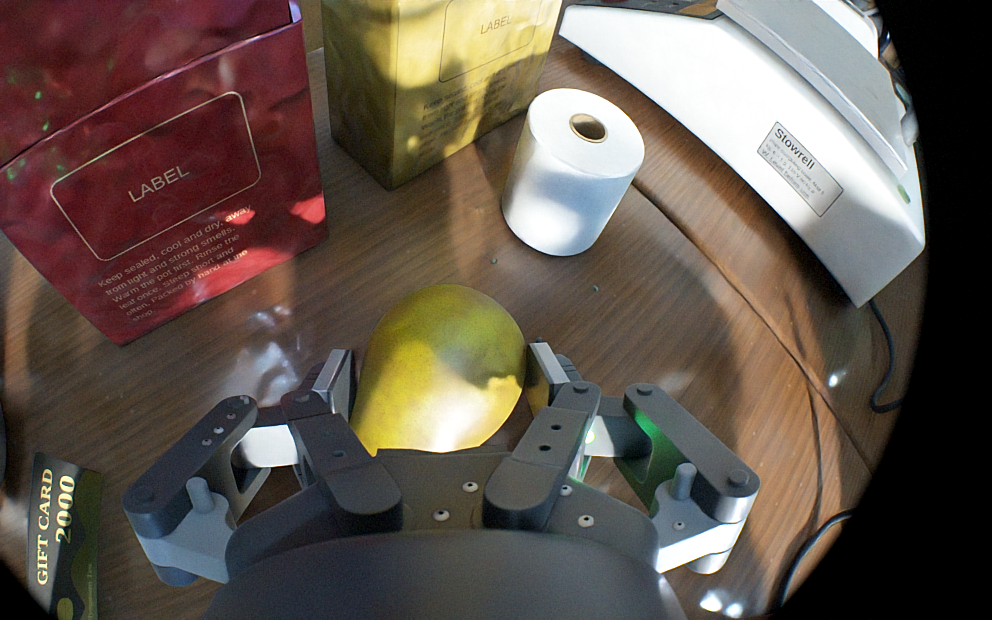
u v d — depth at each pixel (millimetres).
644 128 309
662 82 292
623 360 210
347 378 158
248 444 118
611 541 64
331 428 102
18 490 143
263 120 157
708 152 303
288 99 158
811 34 233
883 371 198
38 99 96
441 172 270
